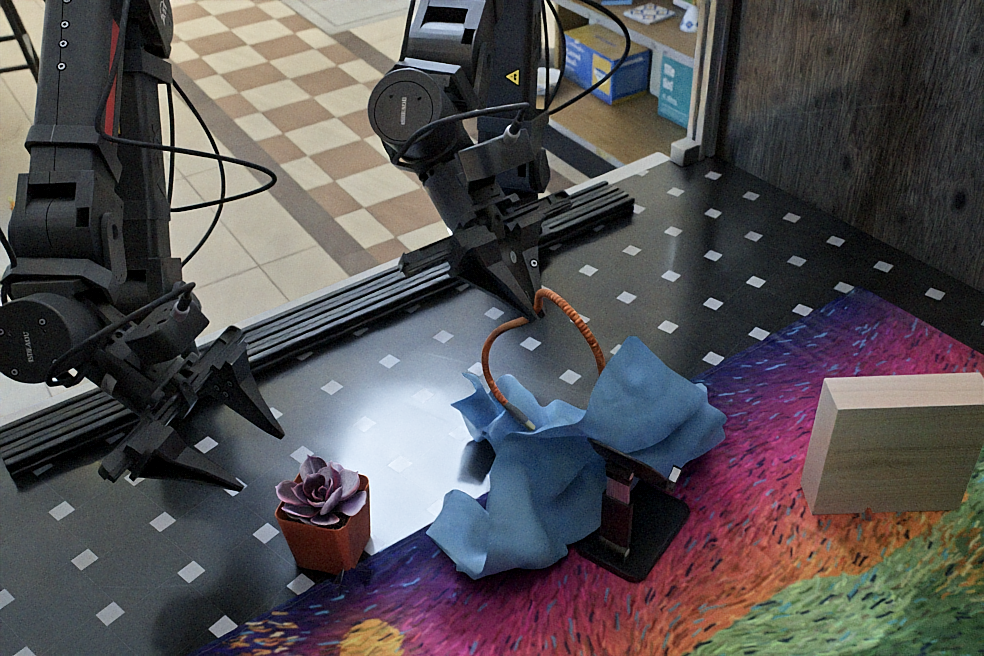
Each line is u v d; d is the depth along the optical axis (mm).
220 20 4237
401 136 767
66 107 783
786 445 931
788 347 1044
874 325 1068
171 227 2935
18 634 798
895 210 1163
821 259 1171
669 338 1064
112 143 810
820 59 1168
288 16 4251
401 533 864
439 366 1040
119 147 893
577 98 1078
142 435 748
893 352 1032
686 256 1185
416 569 832
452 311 1115
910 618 780
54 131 772
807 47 1177
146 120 896
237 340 848
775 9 1195
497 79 1058
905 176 1134
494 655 765
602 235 1228
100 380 773
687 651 762
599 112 3082
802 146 1242
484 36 849
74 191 776
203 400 1011
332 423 977
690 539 847
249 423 981
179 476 789
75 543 869
